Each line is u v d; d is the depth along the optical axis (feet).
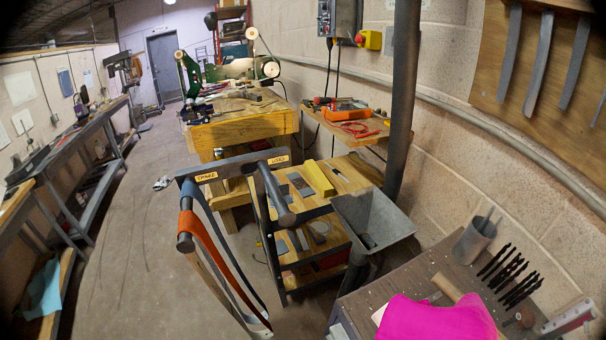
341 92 3.265
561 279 0.709
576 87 0.483
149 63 14.962
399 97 1.434
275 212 2.164
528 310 0.793
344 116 2.208
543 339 0.571
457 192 1.743
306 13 3.492
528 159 1.007
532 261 1.003
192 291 3.713
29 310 1.424
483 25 0.950
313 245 2.934
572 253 0.650
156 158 8.238
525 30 0.664
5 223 1.158
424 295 1.179
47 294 1.890
